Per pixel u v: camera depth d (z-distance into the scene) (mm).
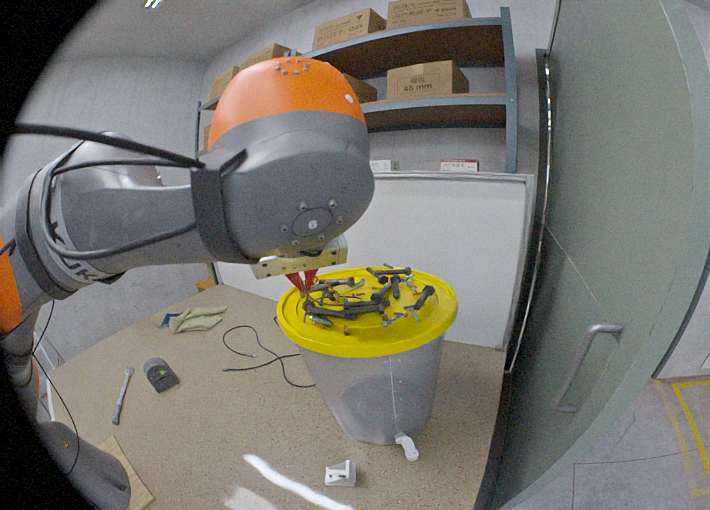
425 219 773
